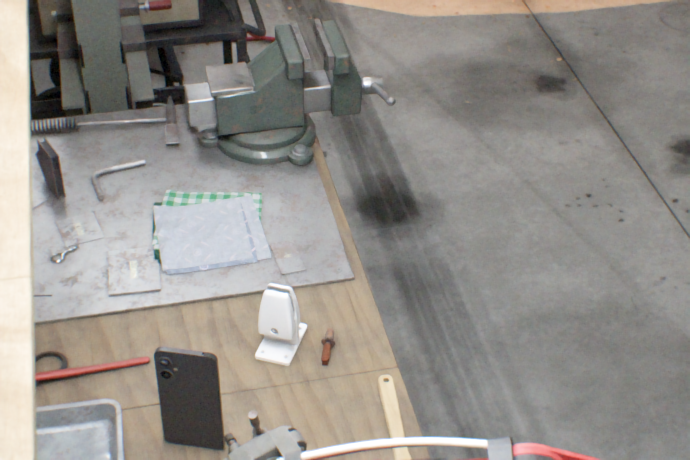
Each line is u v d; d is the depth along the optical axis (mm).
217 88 1988
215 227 1879
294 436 1507
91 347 1691
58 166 1925
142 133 2107
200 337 1710
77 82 2328
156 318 1740
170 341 1703
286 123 2045
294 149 2036
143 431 1569
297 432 1514
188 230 1872
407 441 870
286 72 1976
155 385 1635
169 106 2145
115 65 2237
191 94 2016
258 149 2037
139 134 2104
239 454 1466
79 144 2078
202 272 1813
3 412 850
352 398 1619
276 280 1800
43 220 1909
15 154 1101
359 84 2033
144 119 2117
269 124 2039
